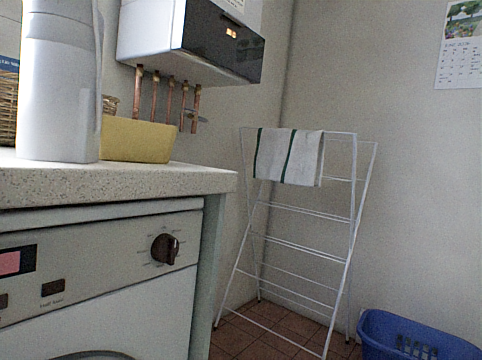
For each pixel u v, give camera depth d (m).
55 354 0.379
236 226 1.657
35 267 0.342
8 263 0.320
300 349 1.456
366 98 1.567
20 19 0.745
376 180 1.534
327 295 1.688
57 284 0.361
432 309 1.378
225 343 1.440
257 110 1.665
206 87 1.232
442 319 1.354
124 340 0.463
